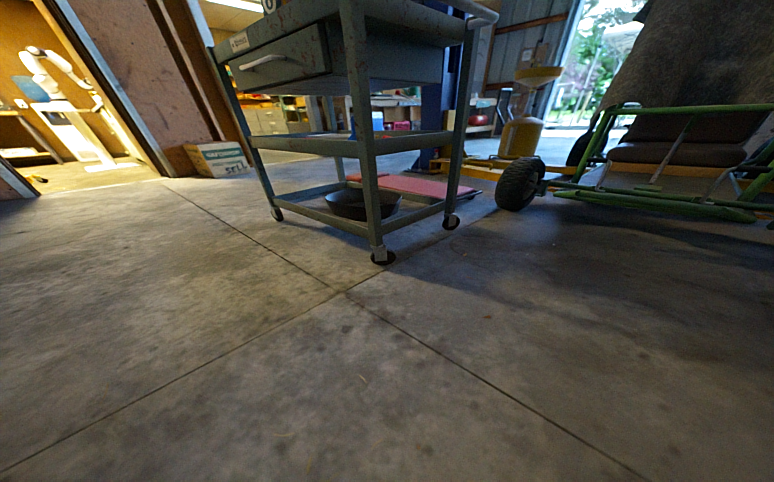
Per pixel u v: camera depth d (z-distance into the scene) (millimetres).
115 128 3356
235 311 715
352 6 457
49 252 1102
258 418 454
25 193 1991
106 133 4238
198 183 2289
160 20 2123
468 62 740
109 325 682
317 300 746
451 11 1668
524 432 420
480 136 5940
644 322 626
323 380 516
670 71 946
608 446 398
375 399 478
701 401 454
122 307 748
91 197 1960
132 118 2203
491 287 773
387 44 646
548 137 5115
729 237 1009
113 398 497
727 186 1093
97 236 1247
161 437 432
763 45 870
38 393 512
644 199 821
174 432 438
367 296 754
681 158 1241
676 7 954
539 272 836
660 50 948
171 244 1133
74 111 2985
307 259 968
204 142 2554
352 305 720
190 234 1229
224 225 1322
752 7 903
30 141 3771
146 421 456
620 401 459
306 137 1110
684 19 940
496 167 2219
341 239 1118
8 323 703
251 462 396
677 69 942
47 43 3508
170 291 812
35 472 394
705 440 401
